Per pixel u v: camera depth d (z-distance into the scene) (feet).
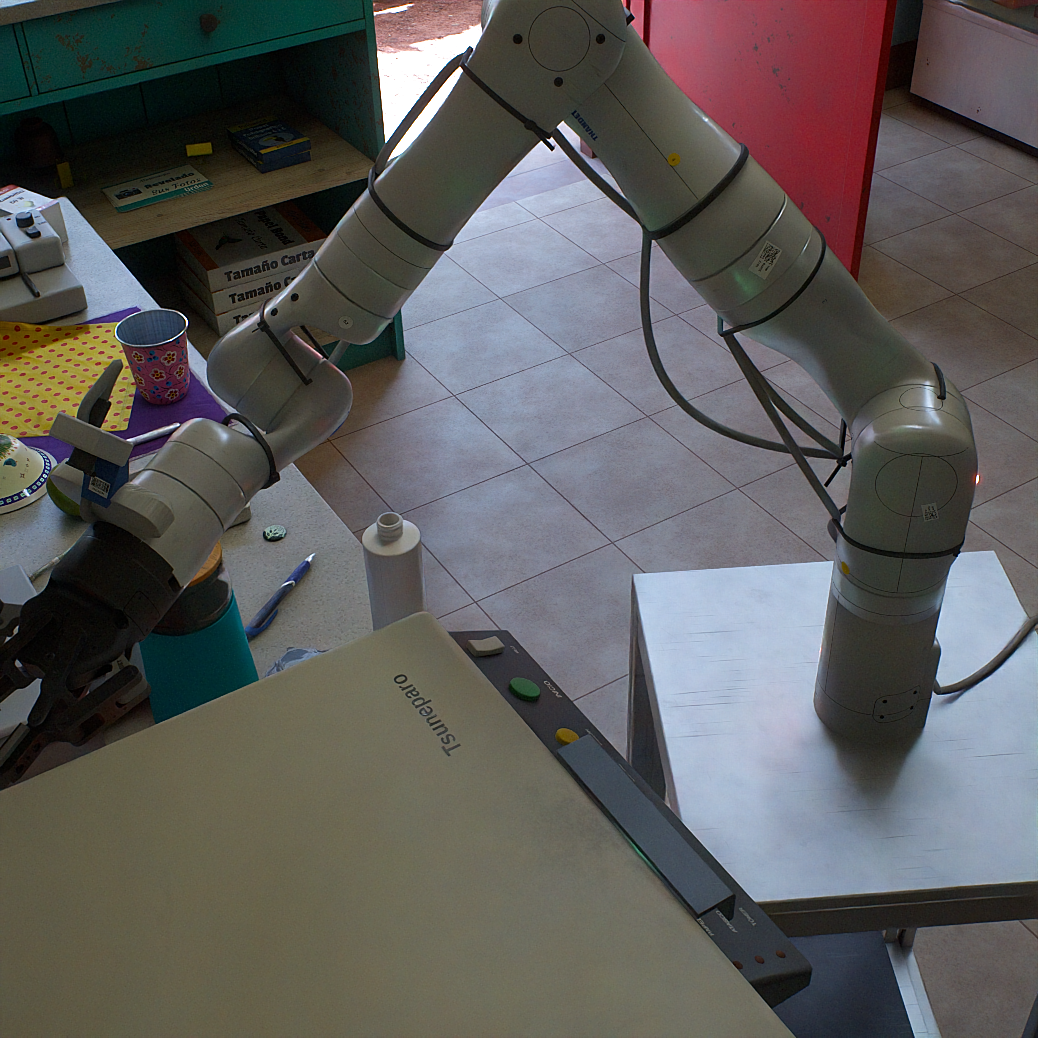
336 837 2.617
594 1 2.844
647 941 2.423
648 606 4.488
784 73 10.423
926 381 3.508
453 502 9.011
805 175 10.644
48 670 2.886
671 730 4.072
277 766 2.757
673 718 4.108
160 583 3.002
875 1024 5.175
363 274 3.117
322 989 2.368
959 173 12.519
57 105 9.581
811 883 3.644
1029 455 9.232
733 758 3.982
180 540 3.030
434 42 15.435
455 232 3.127
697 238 3.163
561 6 2.837
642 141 3.173
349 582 4.652
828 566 4.615
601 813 2.654
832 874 3.664
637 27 11.621
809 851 3.724
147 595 2.980
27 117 9.516
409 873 2.549
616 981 2.364
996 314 10.626
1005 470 9.113
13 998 2.371
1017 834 3.748
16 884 2.554
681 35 11.249
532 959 2.402
